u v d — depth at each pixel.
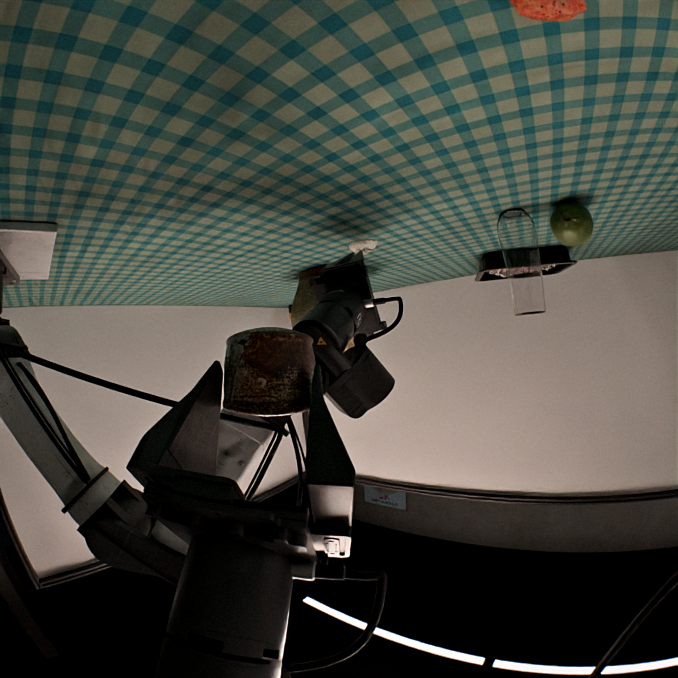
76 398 0.591
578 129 0.160
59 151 0.136
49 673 0.452
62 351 0.572
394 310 1.000
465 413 0.872
